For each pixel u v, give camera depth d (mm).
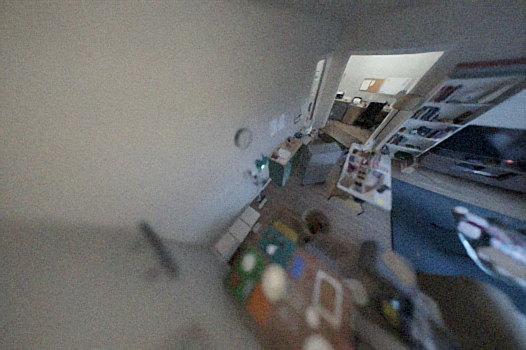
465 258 1960
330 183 2866
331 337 1006
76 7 493
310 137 2942
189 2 681
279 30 1247
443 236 2136
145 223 893
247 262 1291
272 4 960
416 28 2240
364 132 4387
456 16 2064
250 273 1237
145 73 643
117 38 559
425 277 1700
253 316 1065
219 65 905
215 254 1837
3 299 409
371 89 4200
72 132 566
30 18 458
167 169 908
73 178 619
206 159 1153
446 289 1506
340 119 4891
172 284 775
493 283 1813
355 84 4350
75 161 601
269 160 2288
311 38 1812
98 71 553
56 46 490
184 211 1205
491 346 1190
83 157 611
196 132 966
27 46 466
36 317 409
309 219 2133
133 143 709
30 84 485
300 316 1064
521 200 2618
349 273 1787
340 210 2416
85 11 504
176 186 1023
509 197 2654
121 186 751
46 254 528
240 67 1049
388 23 2337
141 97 663
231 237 2089
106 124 616
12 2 442
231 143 1337
